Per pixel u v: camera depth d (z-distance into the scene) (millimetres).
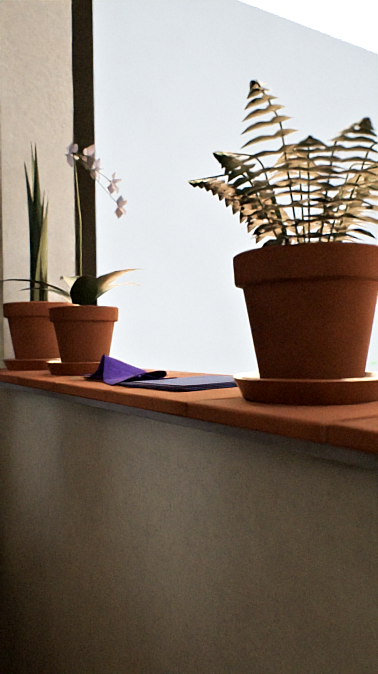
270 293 596
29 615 1364
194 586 768
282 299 588
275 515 632
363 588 531
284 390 576
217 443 721
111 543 982
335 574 560
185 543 786
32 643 1347
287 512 616
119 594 958
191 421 660
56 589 1209
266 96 582
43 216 1425
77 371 1113
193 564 770
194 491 766
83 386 863
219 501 719
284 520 620
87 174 1975
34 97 1572
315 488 581
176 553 806
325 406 561
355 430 429
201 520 753
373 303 607
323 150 555
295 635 608
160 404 669
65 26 1623
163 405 663
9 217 1532
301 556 599
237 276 629
